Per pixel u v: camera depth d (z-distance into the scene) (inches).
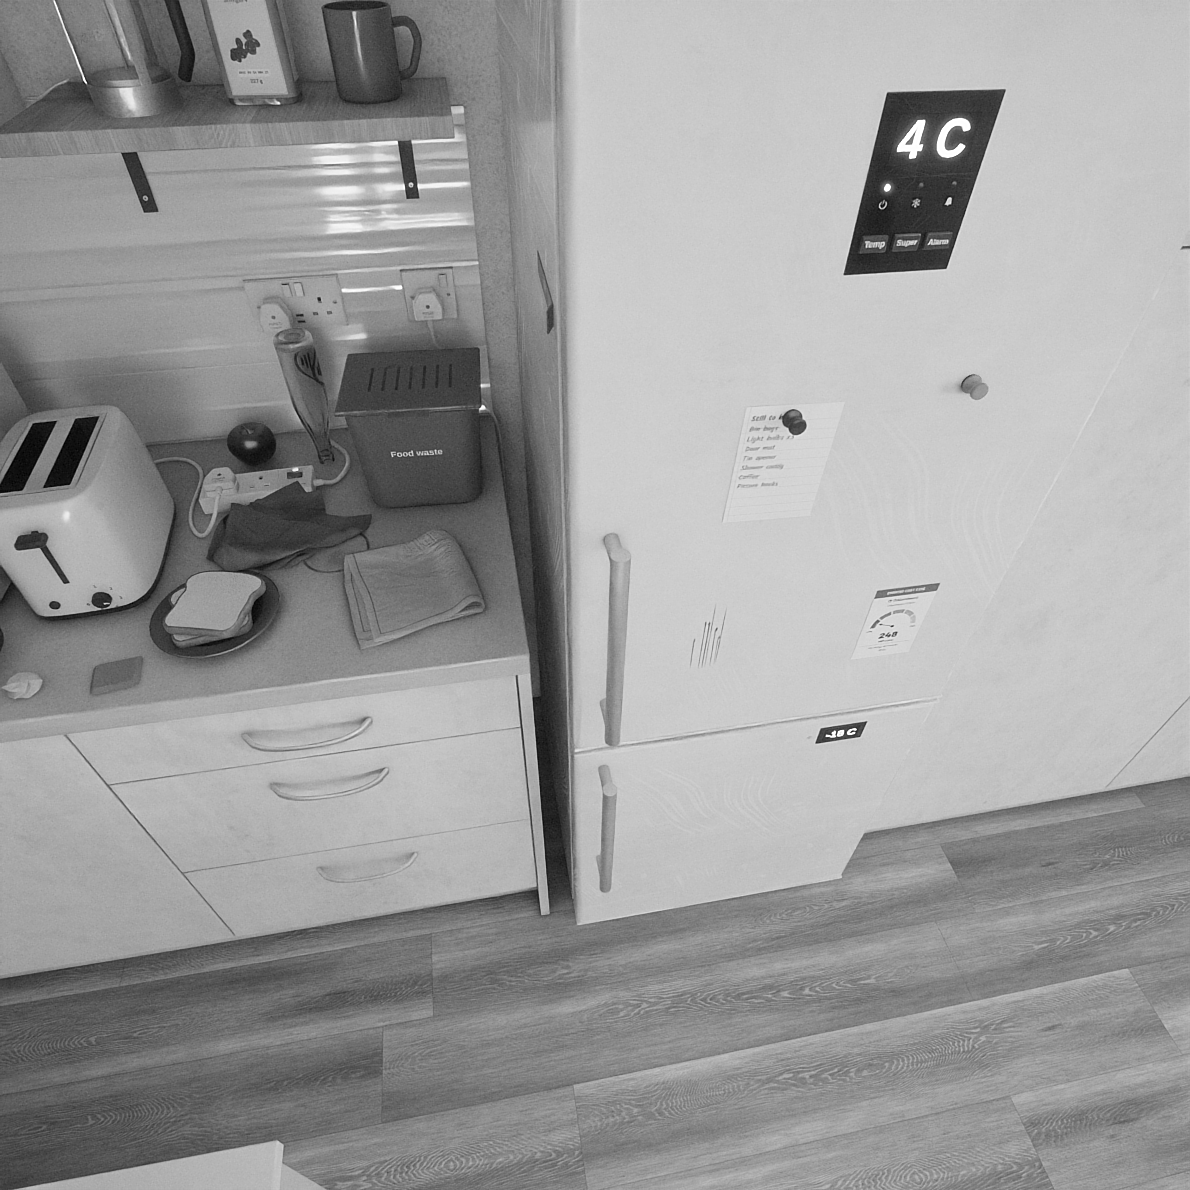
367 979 61.78
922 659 43.95
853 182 24.09
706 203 23.75
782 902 66.67
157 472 45.75
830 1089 56.60
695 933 64.70
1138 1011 60.56
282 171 43.29
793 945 64.06
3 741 37.42
